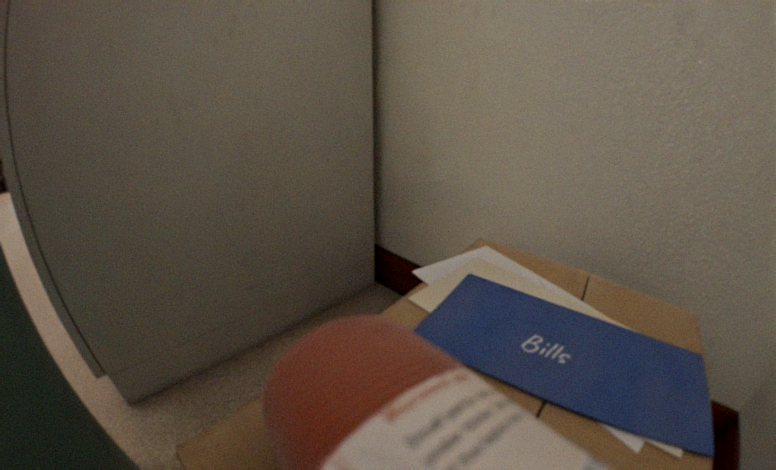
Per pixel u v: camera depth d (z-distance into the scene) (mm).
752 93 124
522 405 154
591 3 230
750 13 84
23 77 146
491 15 325
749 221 164
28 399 66
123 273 305
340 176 513
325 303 581
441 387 84
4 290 75
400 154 528
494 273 285
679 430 103
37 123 179
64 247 239
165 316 361
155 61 259
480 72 371
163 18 243
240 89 347
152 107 277
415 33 419
